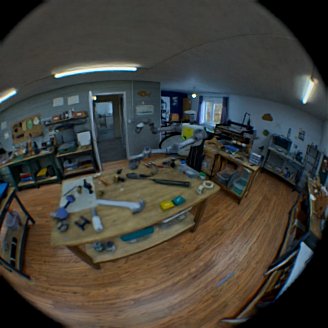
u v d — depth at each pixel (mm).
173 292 666
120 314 358
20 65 405
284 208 1254
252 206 1656
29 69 620
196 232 1438
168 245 1291
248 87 1938
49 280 460
